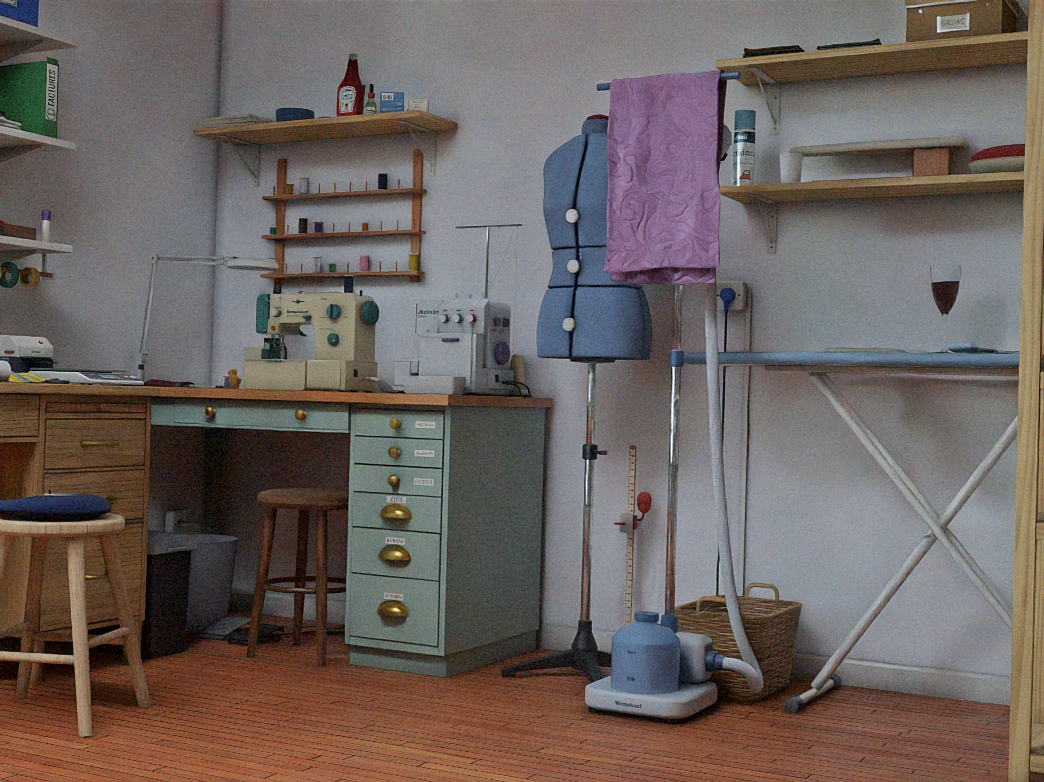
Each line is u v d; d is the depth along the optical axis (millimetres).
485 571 3908
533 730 3175
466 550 3813
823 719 3368
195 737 3024
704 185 3354
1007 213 3625
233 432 4810
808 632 3853
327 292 4170
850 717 3398
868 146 3688
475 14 4384
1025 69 3610
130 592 3754
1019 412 2820
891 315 3761
